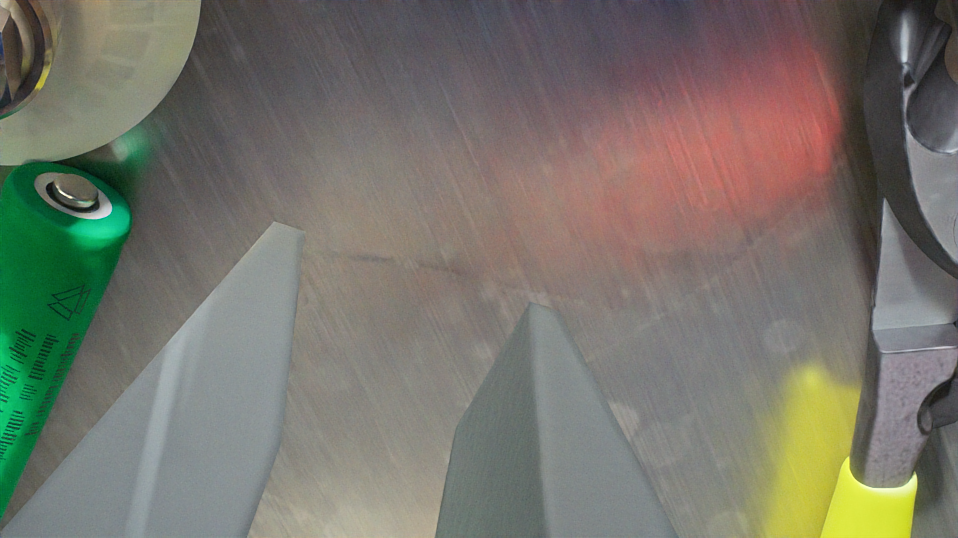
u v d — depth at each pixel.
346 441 0.218
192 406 0.069
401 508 0.224
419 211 0.203
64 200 0.189
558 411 0.078
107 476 0.064
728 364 0.215
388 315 0.209
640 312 0.211
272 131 0.197
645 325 0.212
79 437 0.216
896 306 0.199
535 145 0.199
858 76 0.197
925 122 0.181
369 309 0.209
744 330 0.213
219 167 0.199
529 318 0.084
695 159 0.201
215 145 0.197
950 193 0.184
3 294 0.190
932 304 0.199
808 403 0.219
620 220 0.205
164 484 0.065
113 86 0.189
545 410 0.078
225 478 0.067
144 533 0.063
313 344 0.211
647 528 0.074
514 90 0.196
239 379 0.072
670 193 0.203
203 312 0.074
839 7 0.193
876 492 0.209
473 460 0.086
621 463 0.077
